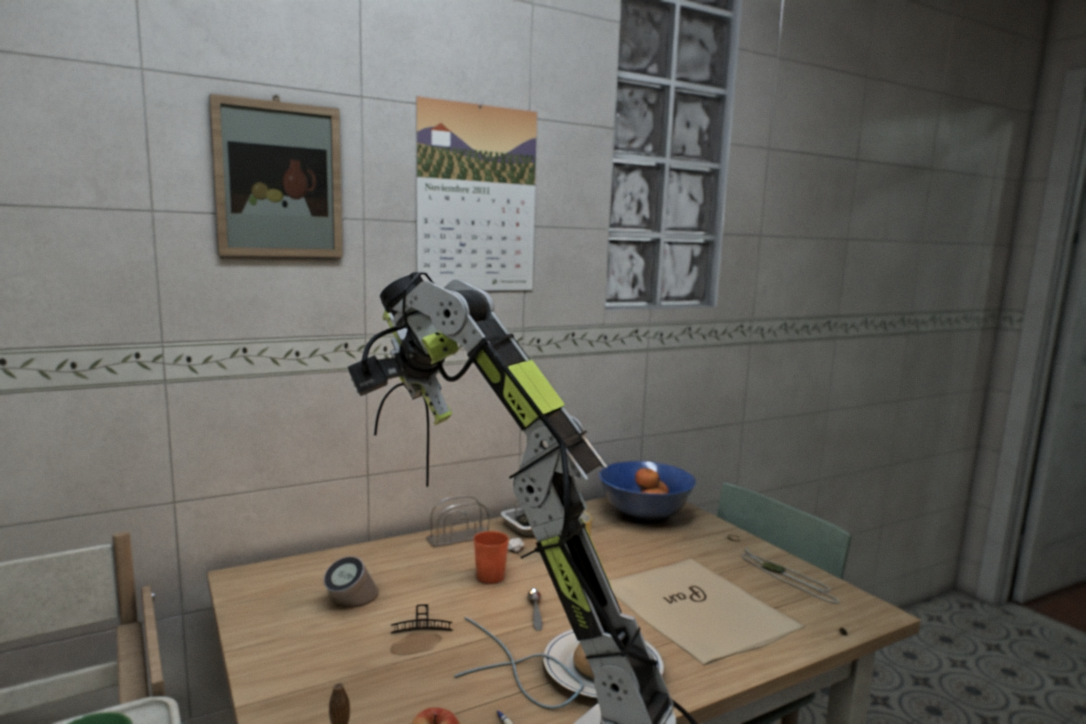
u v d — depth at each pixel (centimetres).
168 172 130.6
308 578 143.6
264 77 135.5
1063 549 300.4
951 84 239.2
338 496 158.9
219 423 143.4
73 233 125.2
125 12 122.9
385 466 163.2
